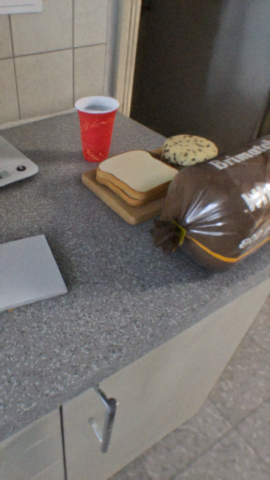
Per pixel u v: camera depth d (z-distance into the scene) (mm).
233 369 1215
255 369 1212
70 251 454
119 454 746
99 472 748
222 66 1570
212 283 405
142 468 986
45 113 818
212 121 1724
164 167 539
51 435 443
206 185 368
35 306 385
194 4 1579
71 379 317
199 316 394
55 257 446
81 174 610
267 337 1312
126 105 929
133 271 423
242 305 560
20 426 310
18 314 377
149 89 2020
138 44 1966
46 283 401
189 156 543
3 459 405
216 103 1667
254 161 393
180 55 1747
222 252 377
